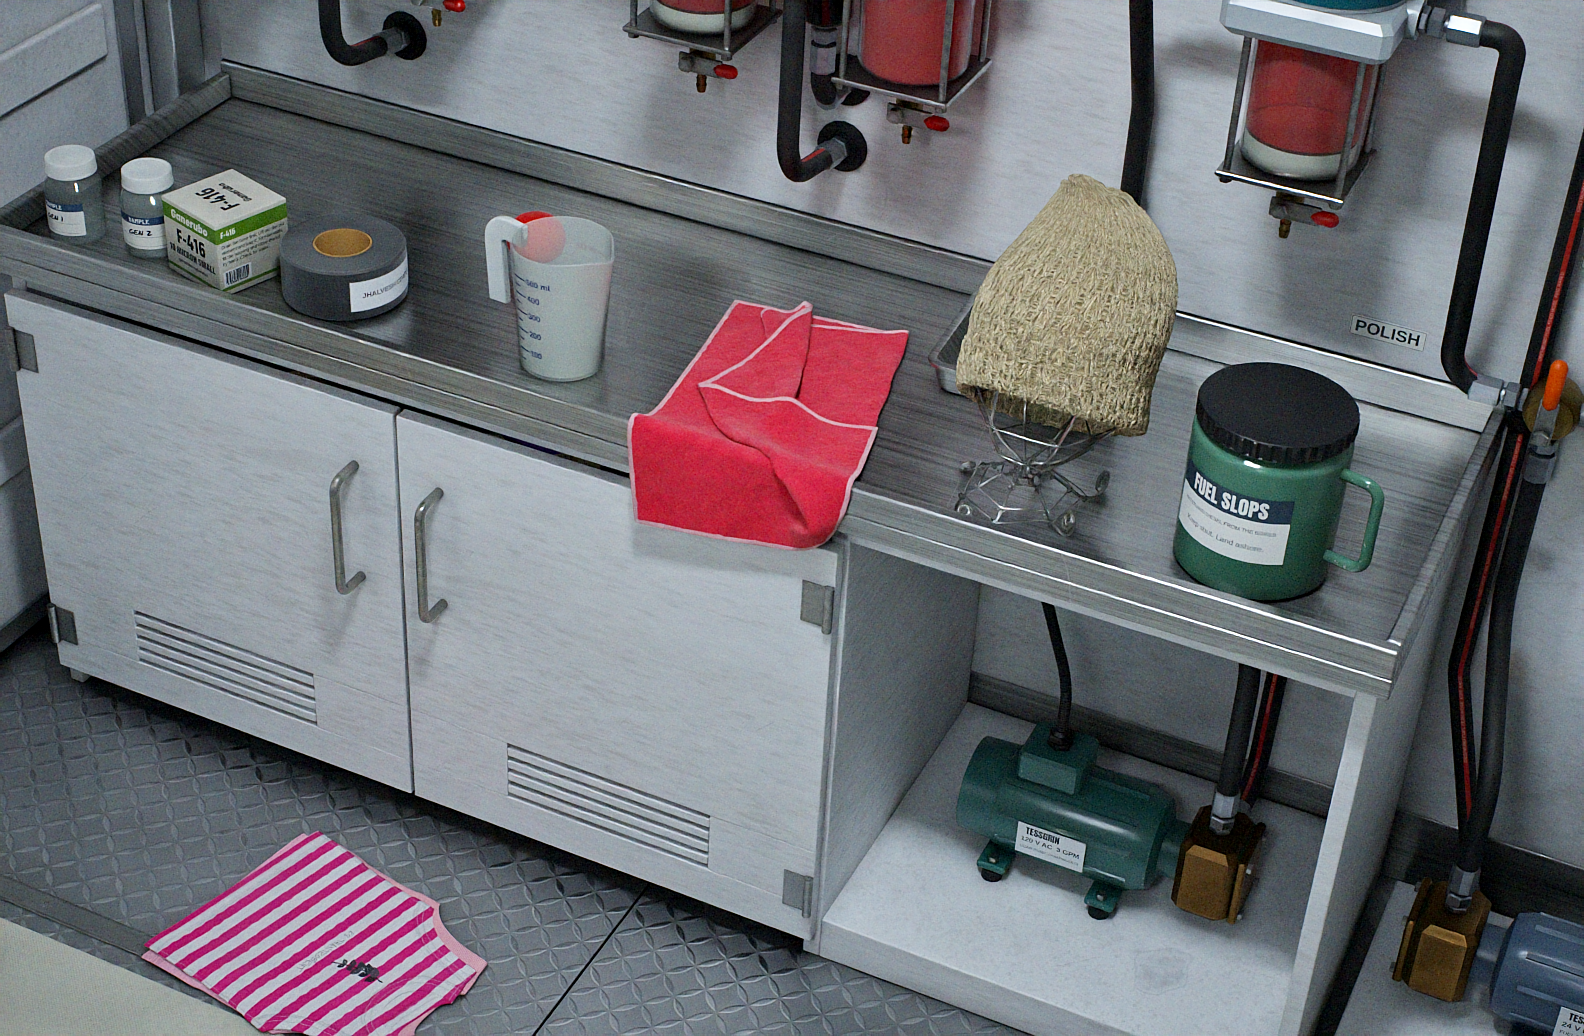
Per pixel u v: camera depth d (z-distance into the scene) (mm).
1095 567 2055
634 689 2381
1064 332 2005
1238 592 2061
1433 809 2550
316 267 2346
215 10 2717
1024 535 2080
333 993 2406
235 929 2471
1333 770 2580
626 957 2472
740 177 2512
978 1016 2428
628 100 2524
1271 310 2327
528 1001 2418
